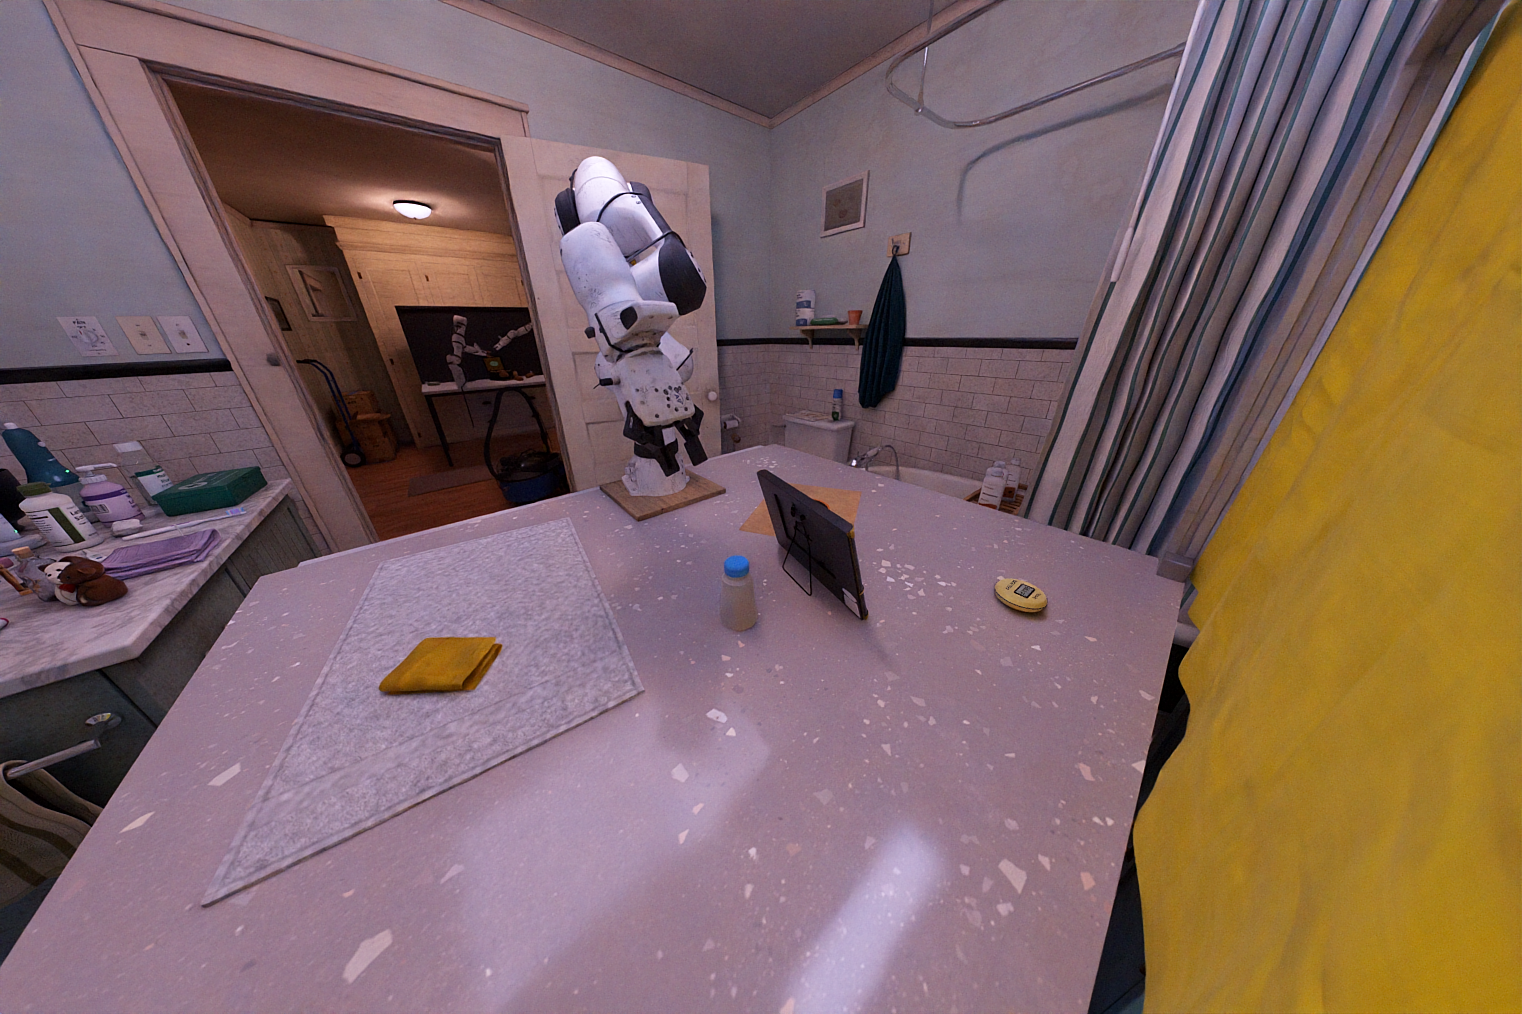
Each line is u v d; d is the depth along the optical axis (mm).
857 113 1845
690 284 565
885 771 387
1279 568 371
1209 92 649
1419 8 525
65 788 530
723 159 2135
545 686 485
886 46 1641
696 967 268
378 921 290
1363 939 118
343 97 1253
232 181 2815
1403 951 106
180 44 1044
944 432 1920
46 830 509
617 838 339
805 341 2457
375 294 4047
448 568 738
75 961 268
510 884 311
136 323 1145
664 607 628
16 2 899
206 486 986
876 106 1769
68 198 1020
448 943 279
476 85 1450
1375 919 117
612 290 497
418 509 3012
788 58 1715
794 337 2553
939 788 371
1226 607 432
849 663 515
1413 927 106
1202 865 241
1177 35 1080
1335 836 160
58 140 987
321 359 4261
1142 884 297
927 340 1851
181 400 1238
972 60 1455
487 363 4488
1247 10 635
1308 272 504
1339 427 346
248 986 259
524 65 1516
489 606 631
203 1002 252
